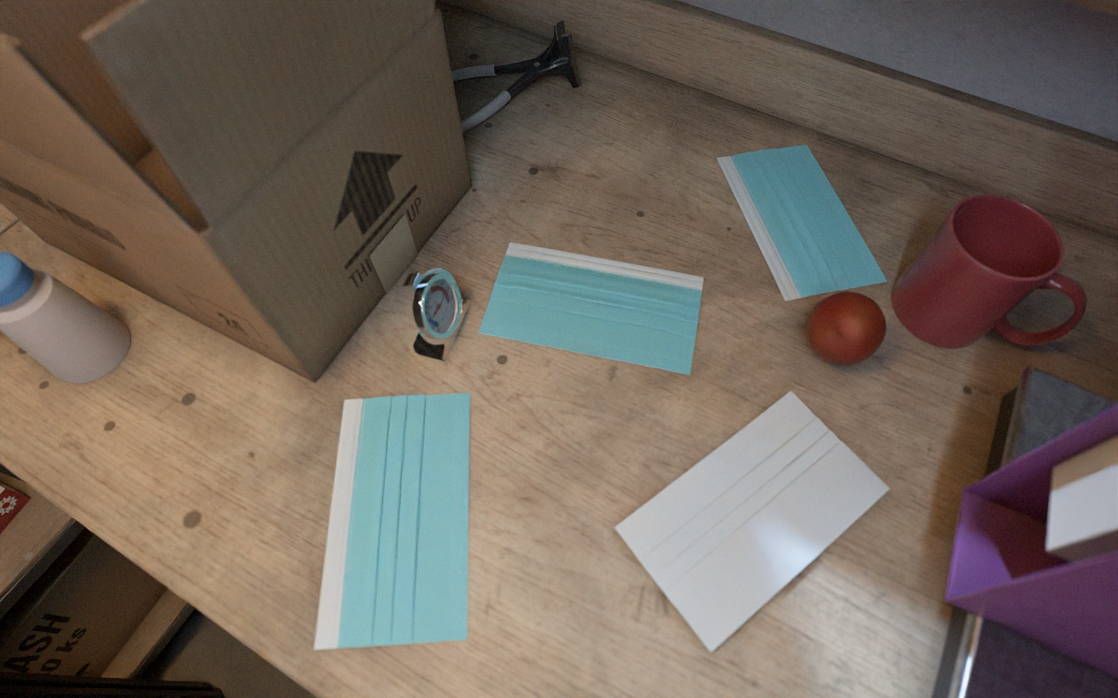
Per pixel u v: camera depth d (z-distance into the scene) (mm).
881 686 380
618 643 392
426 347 501
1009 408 449
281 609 400
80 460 450
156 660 1175
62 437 459
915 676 383
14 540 786
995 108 537
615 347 502
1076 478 307
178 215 316
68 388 480
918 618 400
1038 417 417
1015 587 302
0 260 408
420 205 521
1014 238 476
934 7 511
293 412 471
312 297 438
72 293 452
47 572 888
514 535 426
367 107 410
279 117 343
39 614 875
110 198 351
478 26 724
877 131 602
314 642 390
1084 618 296
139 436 460
